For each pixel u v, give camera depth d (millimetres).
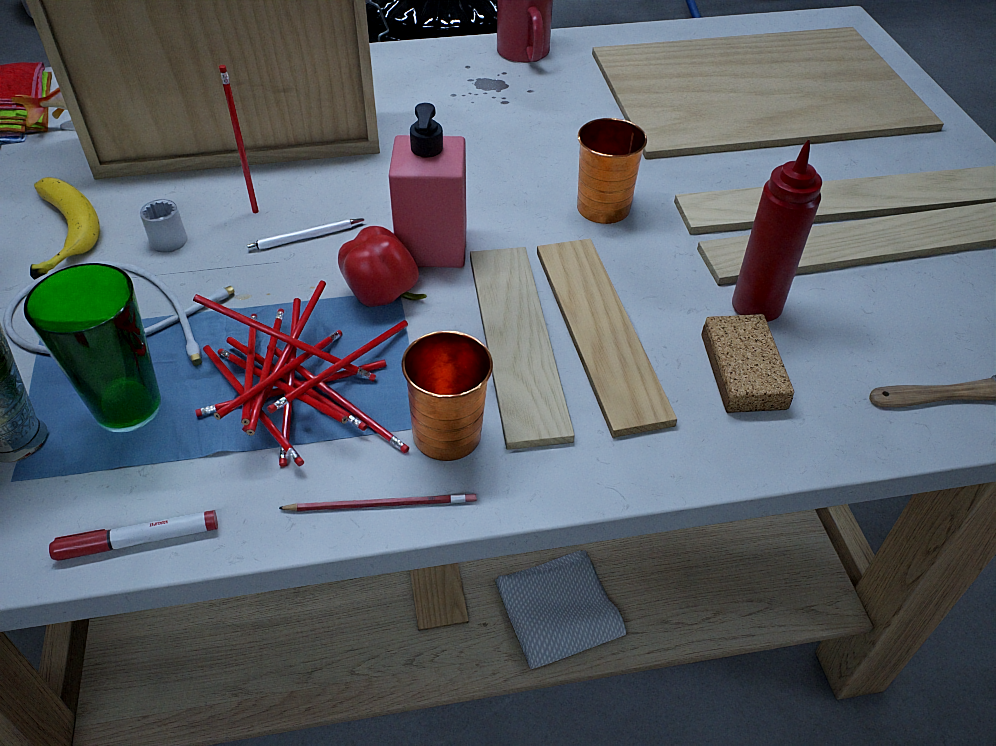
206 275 1005
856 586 1383
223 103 1089
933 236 1046
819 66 1311
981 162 1170
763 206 871
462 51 1354
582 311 954
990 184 1117
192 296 981
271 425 837
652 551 1427
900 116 1221
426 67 1321
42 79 1267
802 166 838
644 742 1448
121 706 1250
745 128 1197
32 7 962
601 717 1475
